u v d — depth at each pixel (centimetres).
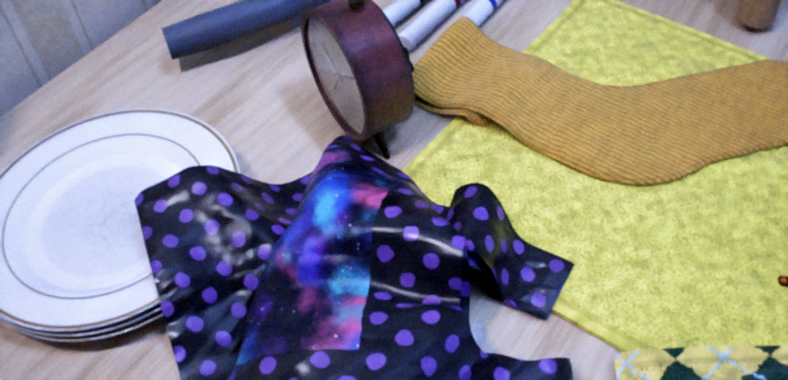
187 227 47.2
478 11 64.6
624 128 55.2
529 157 54.5
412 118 58.7
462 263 42.3
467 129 56.8
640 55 61.3
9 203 51.5
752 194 50.7
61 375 45.3
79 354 46.3
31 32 64.1
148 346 46.4
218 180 48.7
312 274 42.7
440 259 41.0
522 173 53.5
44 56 66.2
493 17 66.8
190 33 61.5
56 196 53.0
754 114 55.3
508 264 47.1
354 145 52.2
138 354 46.0
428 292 42.1
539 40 63.4
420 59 60.7
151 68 65.2
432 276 41.5
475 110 56.2
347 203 43.7
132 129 55.8
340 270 42.8
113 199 52.5
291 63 64.3
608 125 55.5
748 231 48.6
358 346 37.9
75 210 52.0
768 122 54.6
